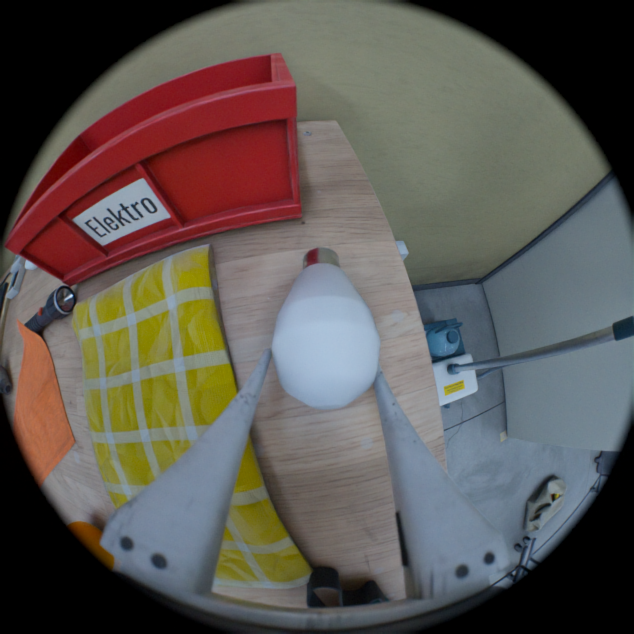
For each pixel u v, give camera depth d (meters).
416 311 0.161
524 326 0.838
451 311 1.111
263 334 0.152
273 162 0.120
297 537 0.108
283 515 0.114
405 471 0.060
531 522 0.584
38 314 0.115
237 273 0.165
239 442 0.067
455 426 0.931
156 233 0.146
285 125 0.094
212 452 0.058
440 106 0.216
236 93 0.063
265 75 0.141
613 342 0.307
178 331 0.142
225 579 0.081
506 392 0.958
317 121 0.244
